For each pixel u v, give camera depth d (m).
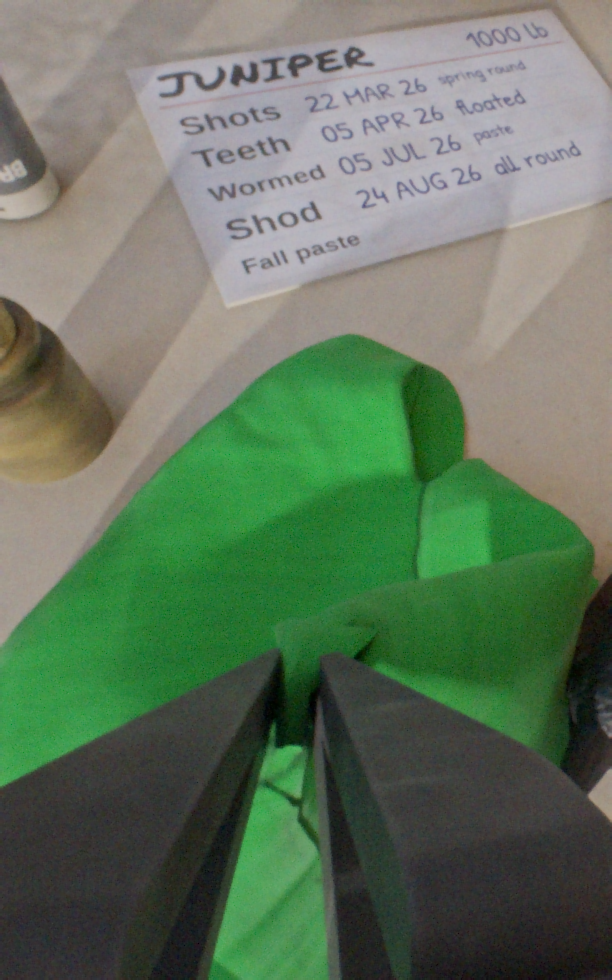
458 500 0.231
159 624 0.192
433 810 0.071
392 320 0.282
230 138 0.304
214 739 0.085
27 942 0.051
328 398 0.234
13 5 0.314
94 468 0.231
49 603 0.192
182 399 0.248
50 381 0.199
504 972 0.060
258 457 0.224
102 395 0.242
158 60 0.318
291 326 0.271
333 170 0.308
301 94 0.325
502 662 0.160
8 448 0.204
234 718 0.092
